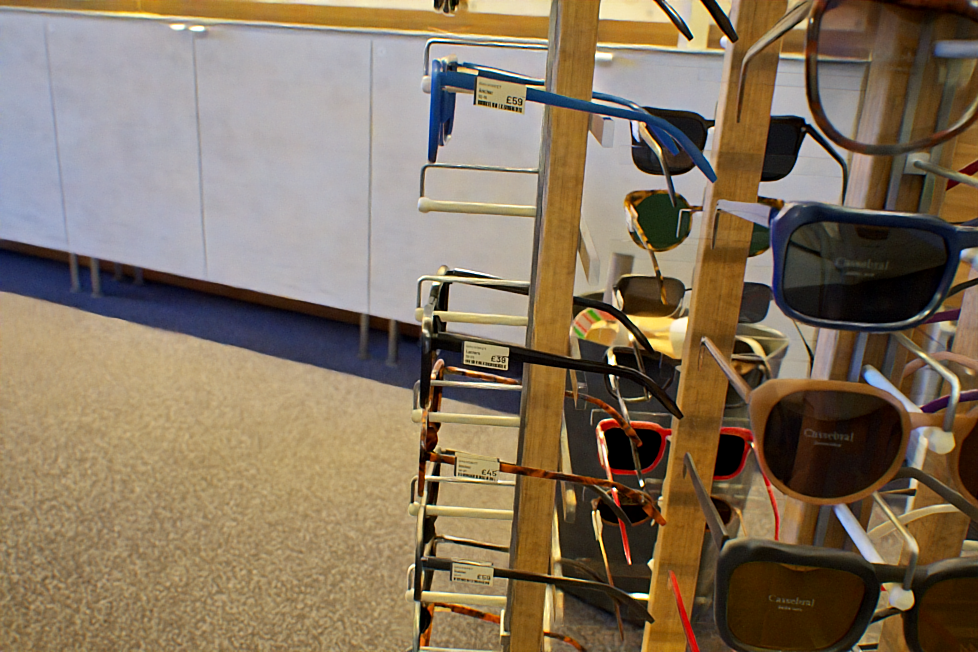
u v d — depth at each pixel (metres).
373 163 2.351
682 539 0.678
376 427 2.161
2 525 1.662
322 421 2.176
